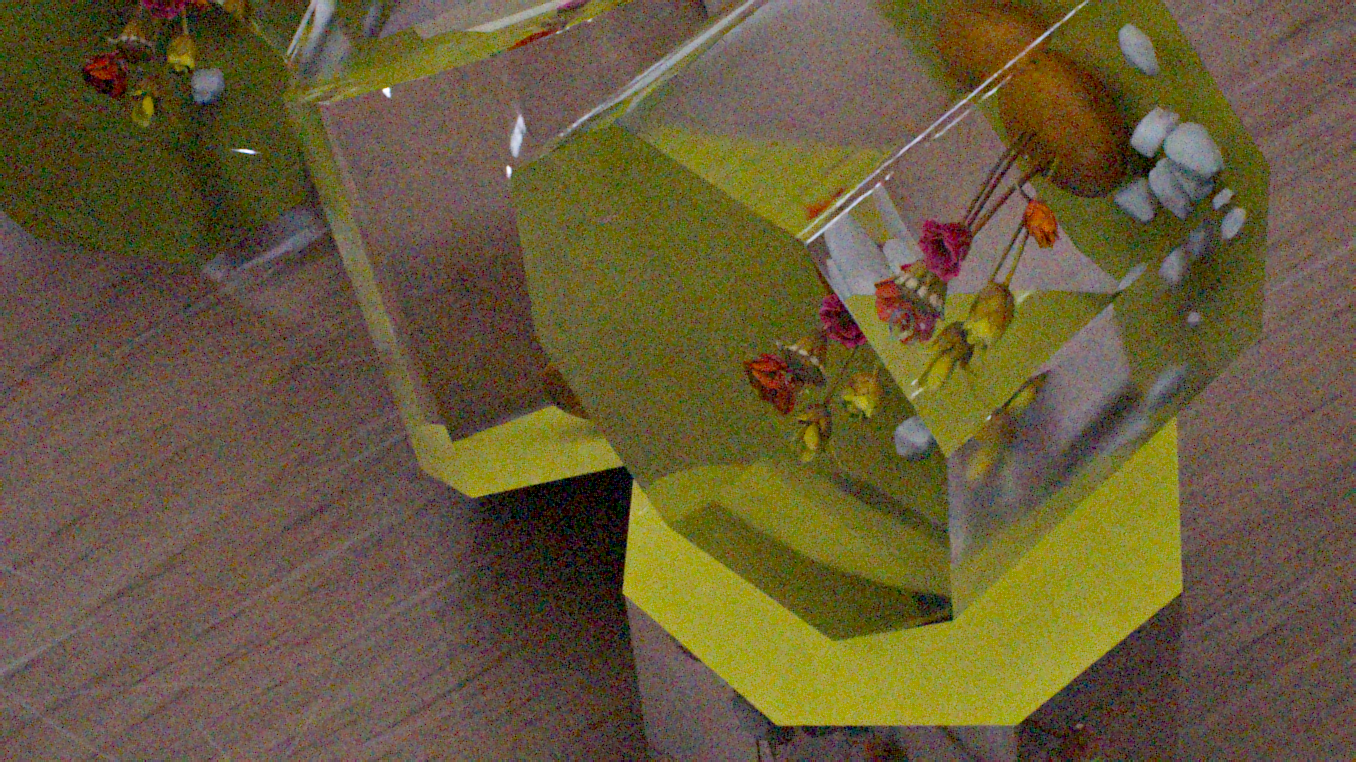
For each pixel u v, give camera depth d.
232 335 0.491
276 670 0.451
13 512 0.472
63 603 0.461
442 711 0.445
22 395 0.487
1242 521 0.455
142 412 0.483
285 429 0.478
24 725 0.448
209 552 0.465
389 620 0.455
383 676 0.449
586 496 0.466
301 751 0.442
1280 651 0.440
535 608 0.455
